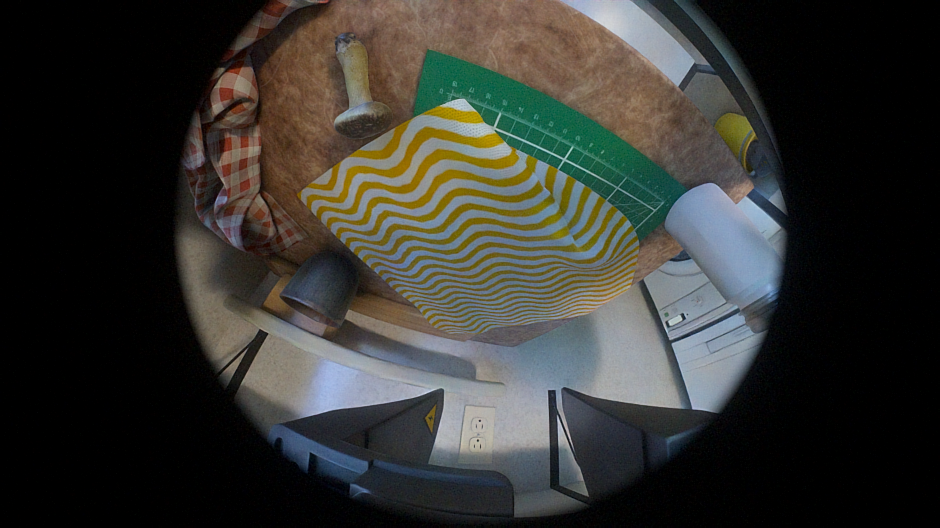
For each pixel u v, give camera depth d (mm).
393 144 123
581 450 53
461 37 81
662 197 126
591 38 73
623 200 133
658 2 69
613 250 163
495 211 150
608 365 483
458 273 217
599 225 151
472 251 188
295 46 78
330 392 258
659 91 83
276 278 346
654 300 708
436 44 84
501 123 108
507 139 115
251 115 96
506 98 98
